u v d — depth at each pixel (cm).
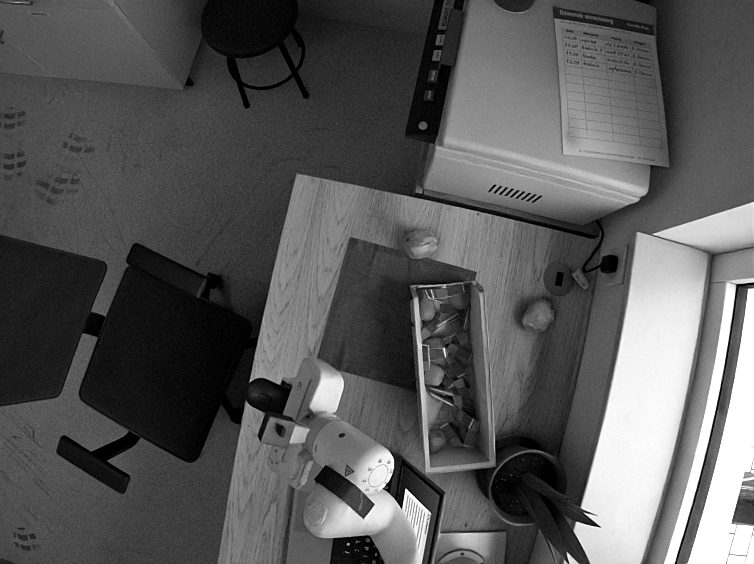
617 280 95.1
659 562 78.3
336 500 61.6
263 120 186.3
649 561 81.4
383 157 185.2
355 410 105.7
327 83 187.4
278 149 185.4
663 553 78.1
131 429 133.4
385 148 185.5
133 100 187.1
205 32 141.7
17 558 172.8
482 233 108.5
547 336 106.9
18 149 185.8
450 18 81.0
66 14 124.0
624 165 78.6
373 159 185.1
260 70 187.8
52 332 111.3
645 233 88.1
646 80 79.7
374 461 62.9
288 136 185.8
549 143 78.8
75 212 183.7
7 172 185.1
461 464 93.3
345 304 107.2
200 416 132.9
